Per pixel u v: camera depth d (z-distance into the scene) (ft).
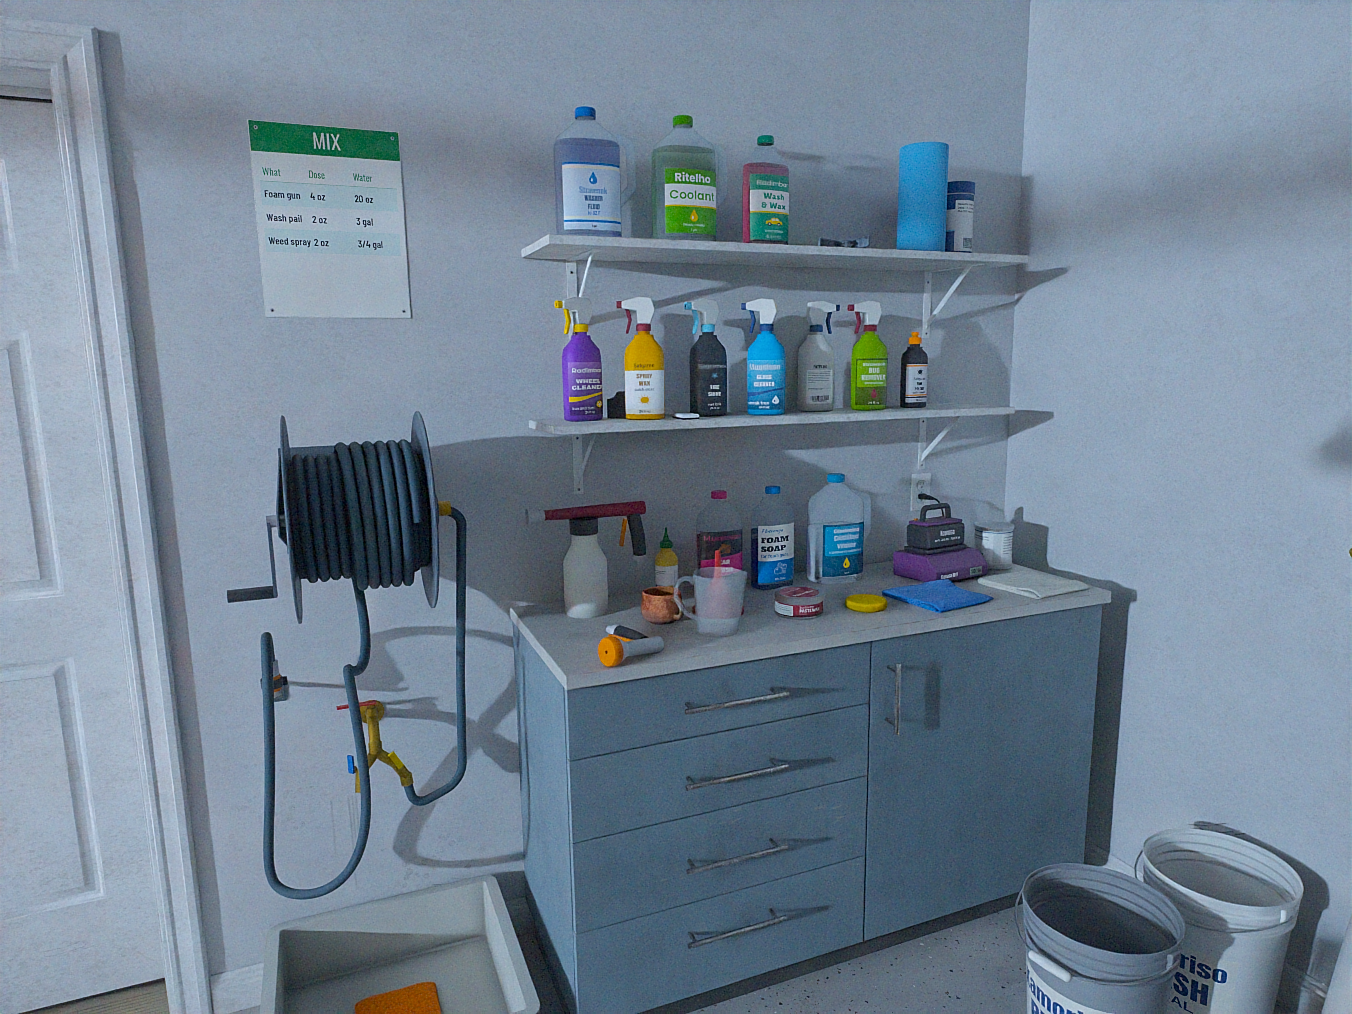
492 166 6.449
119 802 6.589
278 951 6.331
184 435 5.938
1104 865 8.005
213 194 5.788
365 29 5.988
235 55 5.717
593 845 5.750
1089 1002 5.527
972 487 8.694
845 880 6.642
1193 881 6.774
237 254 5.896
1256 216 6.317
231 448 6.061
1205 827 7.075
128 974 6.800
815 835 6.462
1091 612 7.235
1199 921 5.994
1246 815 6.742
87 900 6.617
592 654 5.814
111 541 5.844
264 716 5.736
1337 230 5.829
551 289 6.758
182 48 5.599
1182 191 6.832
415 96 6.174
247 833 6.497
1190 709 7.118
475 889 7.130
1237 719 6.750
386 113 6.119
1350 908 6.087
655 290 7.089
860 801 6.580
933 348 8.250
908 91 7.720
